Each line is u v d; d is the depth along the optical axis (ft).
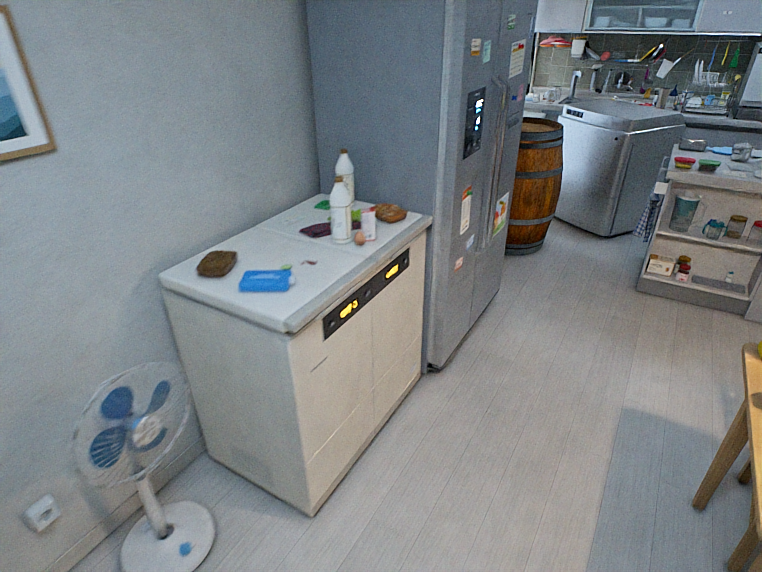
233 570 5.550
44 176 4.319
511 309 10.186
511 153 8.343
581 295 10.638
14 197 4.158
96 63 4.455
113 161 4.827
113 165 4.837
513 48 7.050
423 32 5.718
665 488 6.416
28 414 4.736
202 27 5.304
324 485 6.054
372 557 5.662
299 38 6.633
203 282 5.110
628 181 12.337
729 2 12.894
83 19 4.269
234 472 6.714
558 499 6.292
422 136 6.328
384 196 7.073
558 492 6.382
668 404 7.745
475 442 7.122
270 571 5.536
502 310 10.157
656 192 9.585
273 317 4.546
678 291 10.320
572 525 5.978
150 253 5.463
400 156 6.633
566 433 7.250
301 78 6.870
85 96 4.446
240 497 6.372
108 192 4.863
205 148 5.748
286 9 6.294
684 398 7.857
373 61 6.212
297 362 4.806
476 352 8.950
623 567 5.529
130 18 4.616
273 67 6.356
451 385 8.187
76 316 4.904
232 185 6.262
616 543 5.774
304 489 5.763
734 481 6.496
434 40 5.693
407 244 6.135
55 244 4.549
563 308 10.196
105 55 4.505
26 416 4.724
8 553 4.920
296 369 4.823
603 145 12.192
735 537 5.821
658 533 5.876
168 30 4.975
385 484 6.518
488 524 6.003
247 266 5.412
